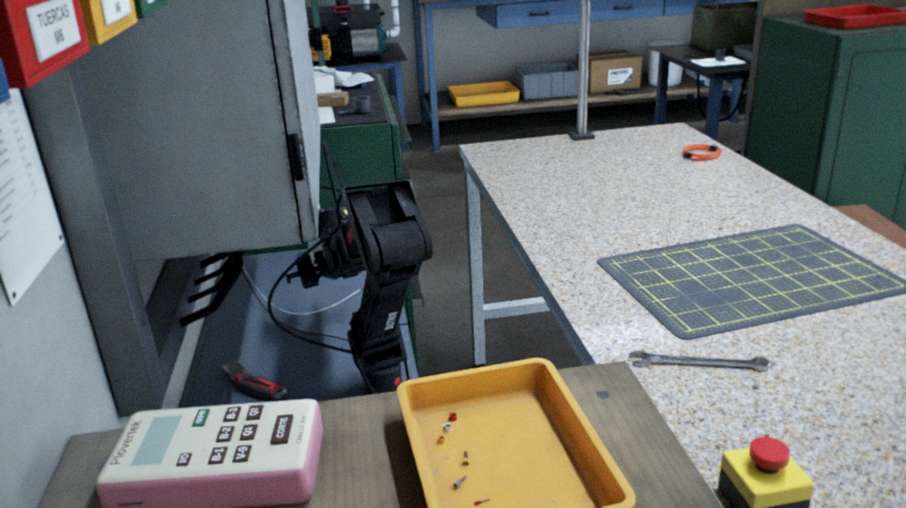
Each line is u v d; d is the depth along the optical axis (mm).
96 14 463
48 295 773
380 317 1092
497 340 2499
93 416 858
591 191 1697
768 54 2677
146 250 954
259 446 679
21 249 716
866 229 1439
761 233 1440
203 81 878
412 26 4753
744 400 978
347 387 1245
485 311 2261
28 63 355
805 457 876
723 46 3147
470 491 674
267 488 658
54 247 793
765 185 1676
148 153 903
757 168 1780
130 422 723
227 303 1535
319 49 1411
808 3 2696
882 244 1376
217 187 934
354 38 4182
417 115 5001
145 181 917
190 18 847
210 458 664
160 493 654
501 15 4153
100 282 858
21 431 683
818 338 1103
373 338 1146
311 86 1309
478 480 687
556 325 2568
